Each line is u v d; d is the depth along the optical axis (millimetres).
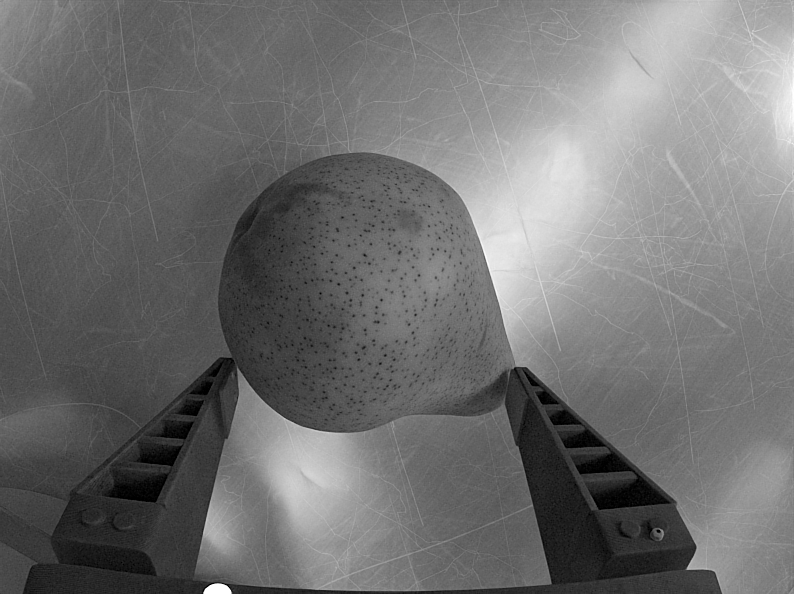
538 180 244
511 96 240
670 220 250
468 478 254
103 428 240
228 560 250
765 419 263
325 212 128
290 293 125
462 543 256
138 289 236
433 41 236
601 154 245
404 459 251
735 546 270
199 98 231
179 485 110
